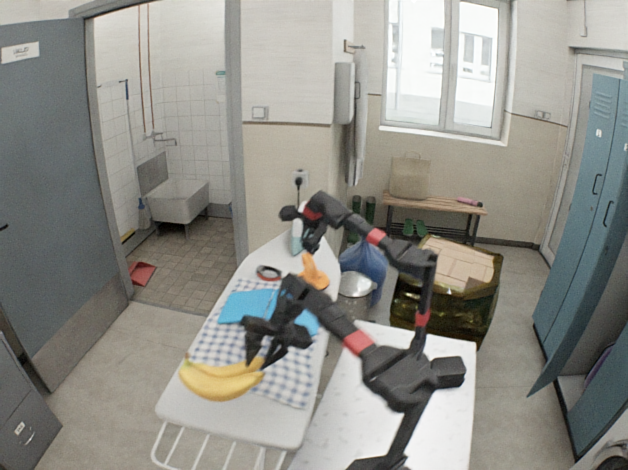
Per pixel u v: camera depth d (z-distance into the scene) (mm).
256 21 1444
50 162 1588
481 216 3191
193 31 2944
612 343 1379
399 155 3118
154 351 2073
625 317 1365
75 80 1638
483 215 3182
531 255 3080
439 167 3083
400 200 3074
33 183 1488
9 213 1347
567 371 1604
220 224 3647
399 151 3102
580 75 2209
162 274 2837
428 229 3259
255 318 757
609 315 1386
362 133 2106
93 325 2049
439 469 751
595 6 1624
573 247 1700
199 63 3083
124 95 2713
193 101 3263
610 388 1066
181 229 3546
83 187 1883
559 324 1736
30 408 1234
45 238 1616
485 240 3280
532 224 3094
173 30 2965
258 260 1409
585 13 1803
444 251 2285
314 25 1410
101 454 1356
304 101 1579
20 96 1282
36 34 1255
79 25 1531
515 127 2744
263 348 992
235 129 1691
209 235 3439
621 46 1443
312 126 1625
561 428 1391
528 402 1618
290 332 687
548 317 1898
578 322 1342
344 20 1912
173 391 833
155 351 2074
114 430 1508
